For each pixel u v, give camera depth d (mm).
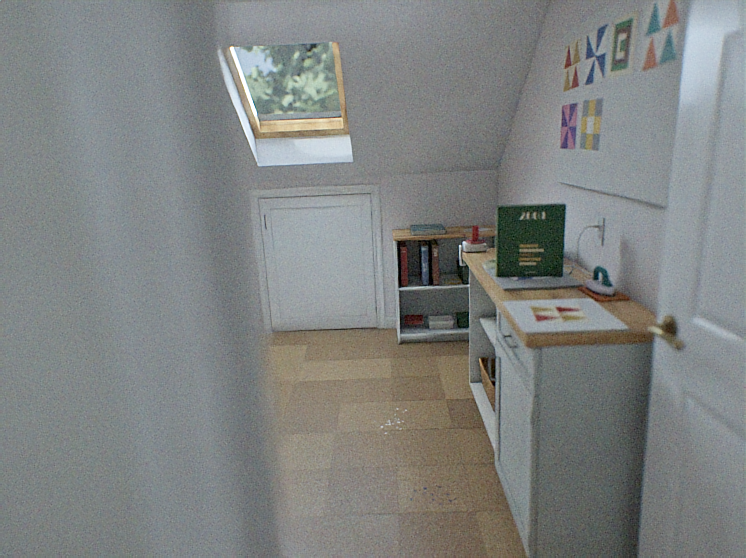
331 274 4040
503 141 3524
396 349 3701
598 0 2031
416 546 1920
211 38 329
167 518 366
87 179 307
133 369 338
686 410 1293
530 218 2028
